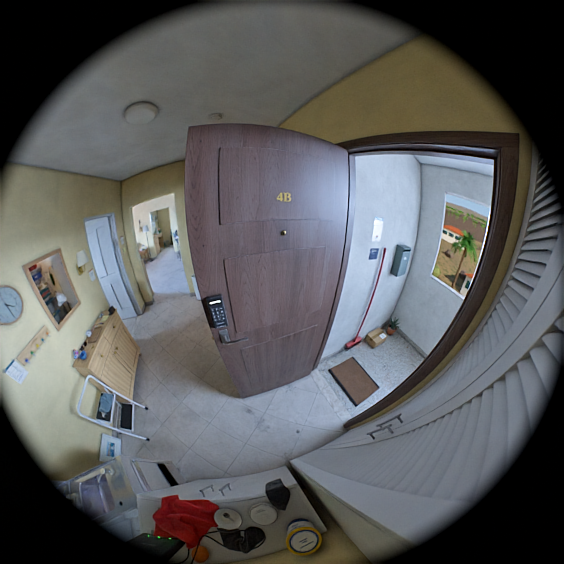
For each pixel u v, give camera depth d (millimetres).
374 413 628
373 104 215
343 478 121
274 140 429
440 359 302
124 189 1331
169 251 6000
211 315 685
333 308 1141
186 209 457
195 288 2667
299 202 616
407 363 1409
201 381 1409
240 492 190
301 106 599
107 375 640
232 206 523
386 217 1020
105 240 1348
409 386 433
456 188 544
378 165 743
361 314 1538
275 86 353
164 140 787
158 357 1566
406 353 1560
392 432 216
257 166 473
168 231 6879
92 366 484
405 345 1692
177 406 1052
